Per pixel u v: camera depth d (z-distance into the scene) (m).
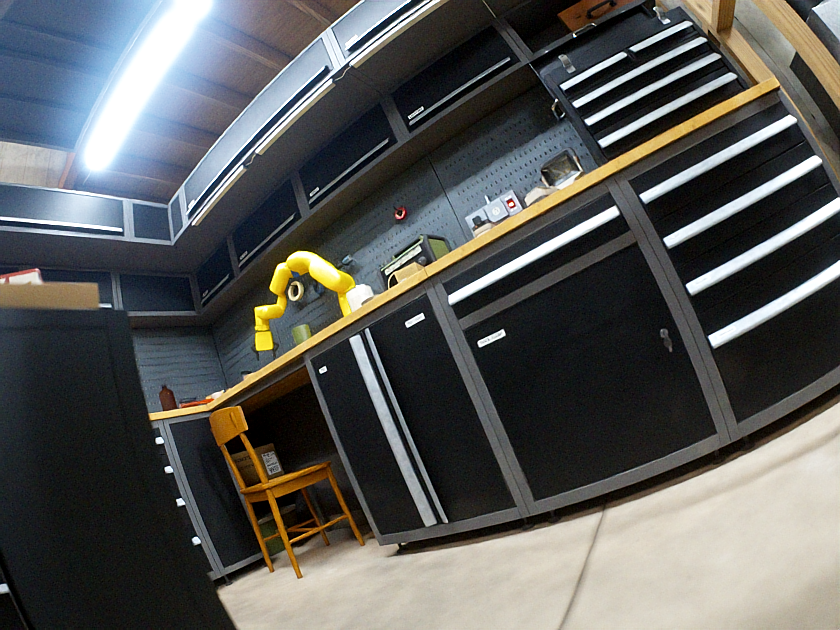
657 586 0.630
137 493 0.477
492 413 1.325
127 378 0.548
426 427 1.436
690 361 1.109
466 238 1.942
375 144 1.943
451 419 1.392
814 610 0.300
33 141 1.403
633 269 1.129
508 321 1.304
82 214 1.745
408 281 1.453
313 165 2.132
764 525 0.599
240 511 1.926
